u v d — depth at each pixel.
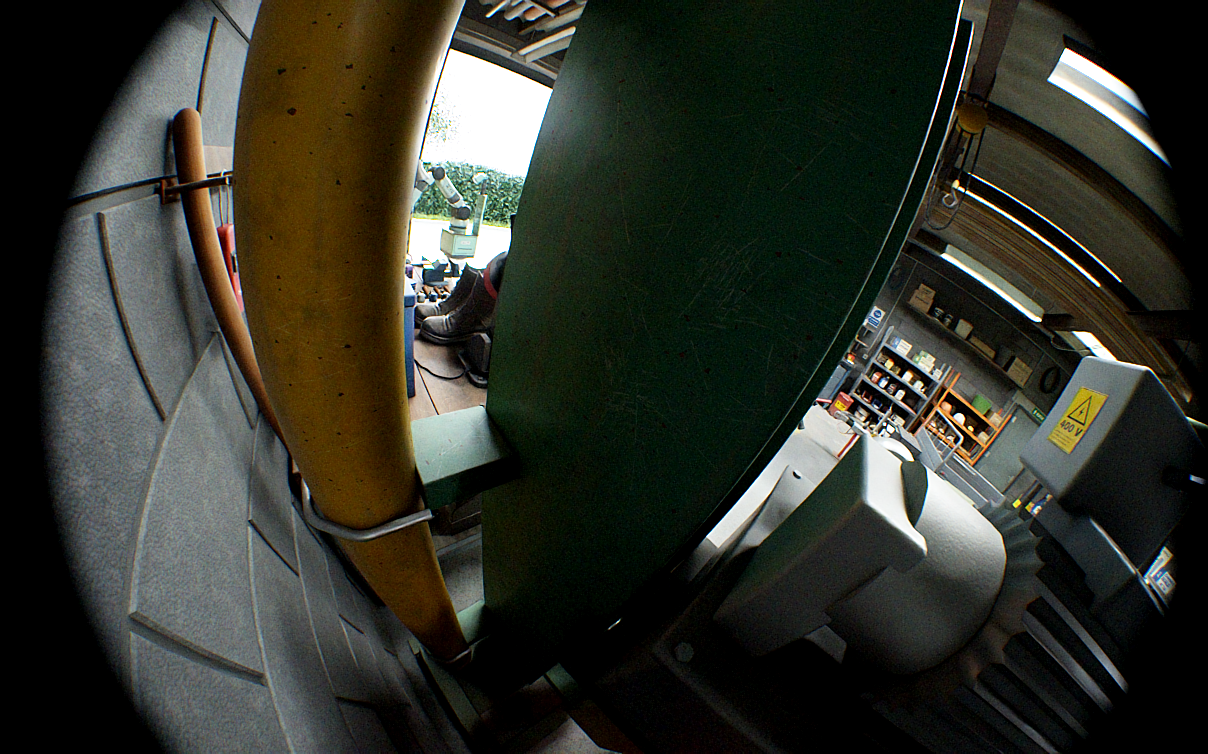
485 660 0.820
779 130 0.105
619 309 0.194
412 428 0.307
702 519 0.177
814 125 0.094
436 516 1.033
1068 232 0.783
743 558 0.197
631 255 0.179
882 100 0.070
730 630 0.140
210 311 0.181
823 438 3.557
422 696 0.629
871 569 0.088
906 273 3.674
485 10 1.587
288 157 0.069
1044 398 2.202
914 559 0.076
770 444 0.289
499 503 0.418
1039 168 0.678
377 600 0.831
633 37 0.137
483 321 1.028
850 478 0.120
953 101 0.102
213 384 0.187
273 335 0.107
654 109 0.144
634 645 0.221
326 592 0.394
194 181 0.084
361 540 0.203
